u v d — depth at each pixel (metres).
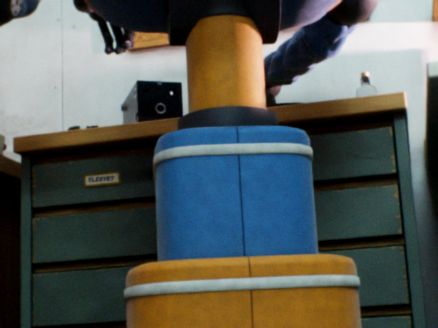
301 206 0.937
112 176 1.458
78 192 1.469
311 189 0.958
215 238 0.913
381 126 1.384
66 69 2.053
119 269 1.423
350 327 0.883
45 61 2.071
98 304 1.419
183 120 1.008
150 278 0.873
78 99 2.029
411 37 1.864
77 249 1.448
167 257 0.925
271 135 0.945
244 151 0.935
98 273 1.431
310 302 0.869
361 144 1.368
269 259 0.877
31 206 1.490
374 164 1.356
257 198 0.927
